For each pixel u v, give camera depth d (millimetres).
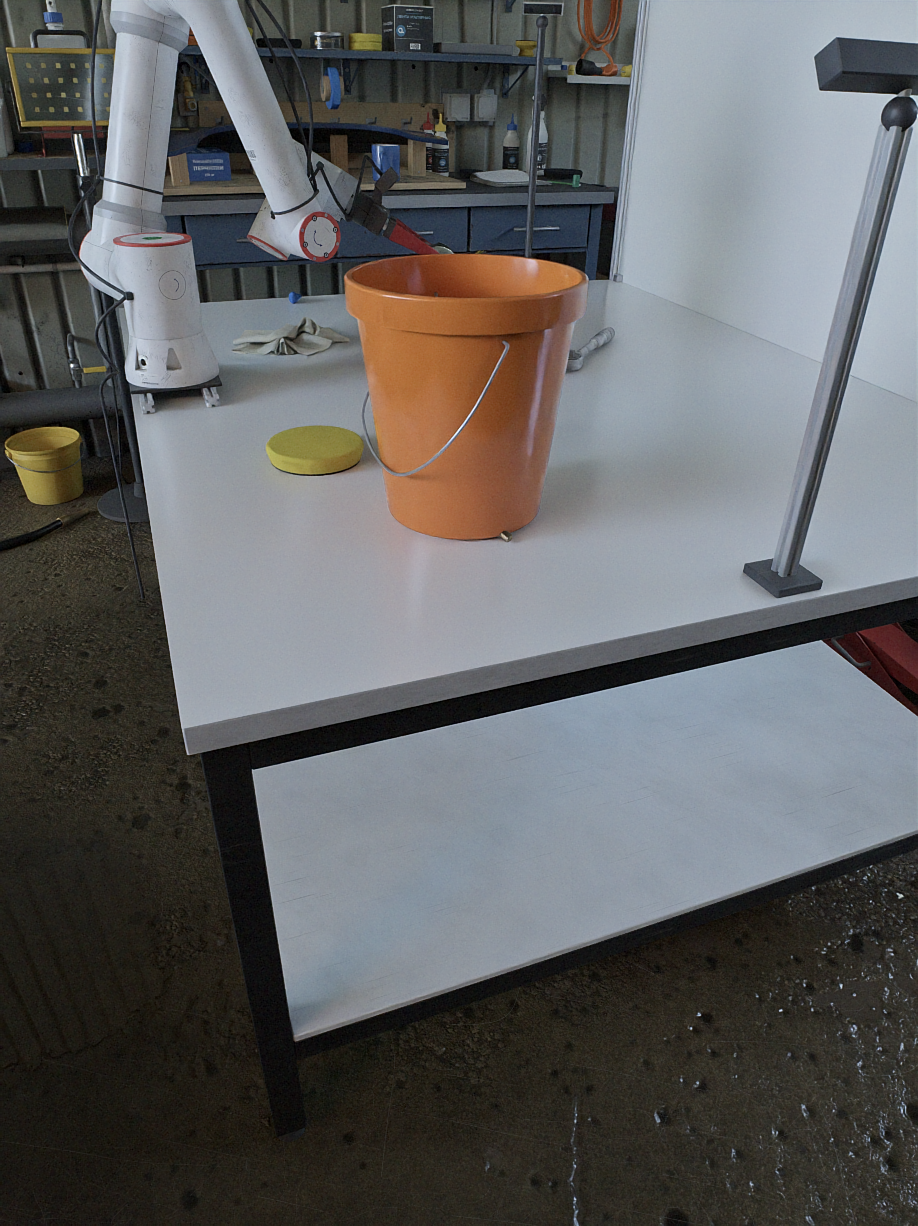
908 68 646
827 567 949
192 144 2145
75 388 2761
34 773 1666
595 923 1125
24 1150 1080
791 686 1577
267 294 2946
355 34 2469
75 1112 1124
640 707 1514
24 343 2743
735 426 1329
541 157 2871
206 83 2520
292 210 1374
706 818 1290
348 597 870
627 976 1320
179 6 1174
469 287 1026
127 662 1983
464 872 1192
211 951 1341
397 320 823
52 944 1338
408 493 959
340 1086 1164
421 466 886
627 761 1394
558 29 2851
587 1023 1252
